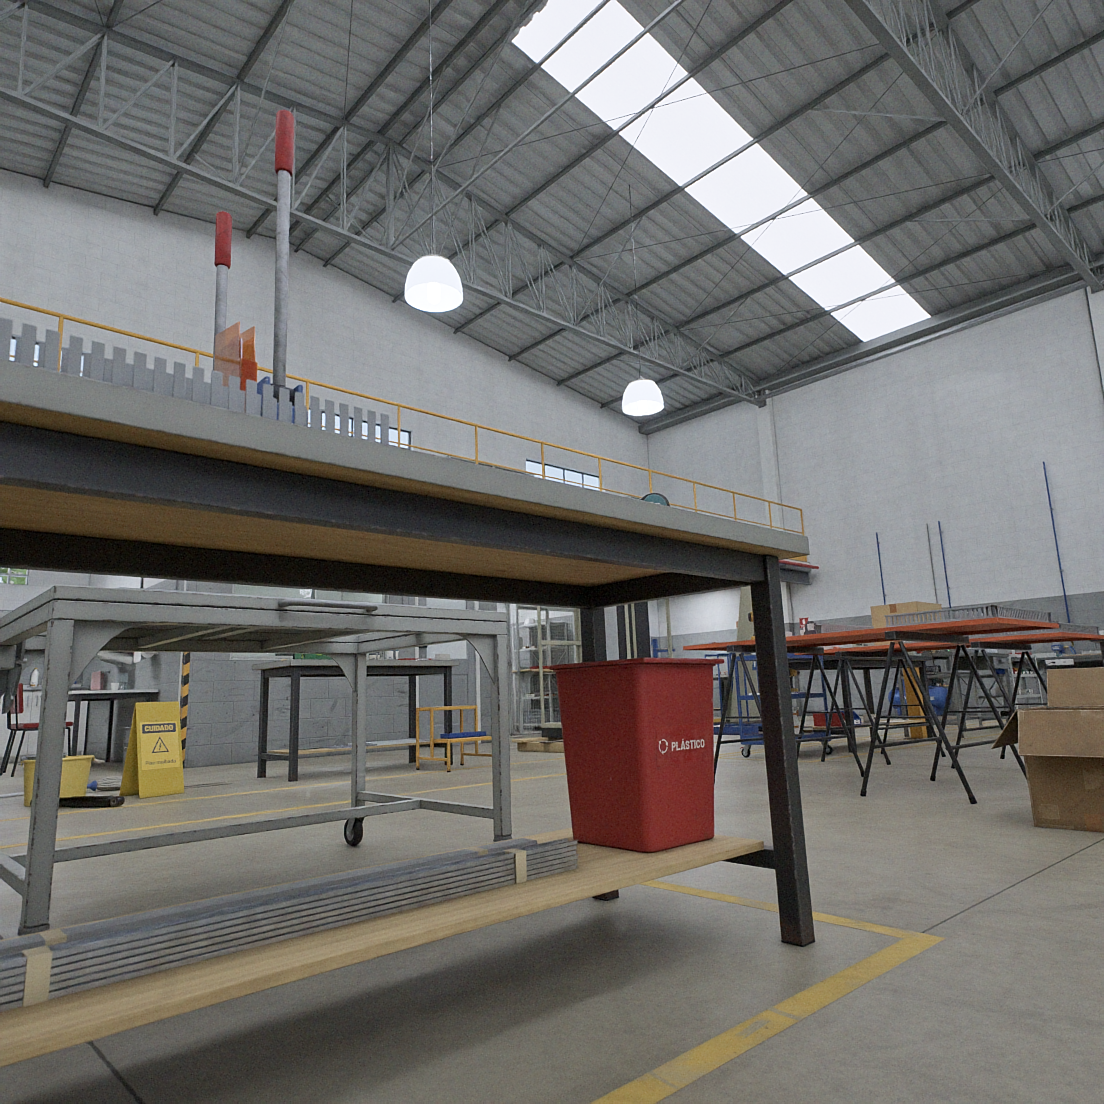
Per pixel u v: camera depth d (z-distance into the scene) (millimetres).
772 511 16253
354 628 2038
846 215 11903
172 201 11807
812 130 10407
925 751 6230
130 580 9038
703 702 1735
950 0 8640
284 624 1912
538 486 1219
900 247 12513
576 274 13645
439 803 2500
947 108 8318
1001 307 13455
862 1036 1177
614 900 1988
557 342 15853
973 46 9135
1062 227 11477
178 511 1190
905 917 1770
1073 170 10786
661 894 2032
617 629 8350
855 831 2842
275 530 1339
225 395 983
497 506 1226
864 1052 1126
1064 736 2764
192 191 11661
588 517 1323
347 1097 1047
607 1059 1126
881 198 11528
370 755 8018
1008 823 2923
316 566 1604
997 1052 1118
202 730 7385
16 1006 878
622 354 15899
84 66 9078
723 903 1928
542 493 1222
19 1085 1128
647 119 10241
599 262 13288
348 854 2731
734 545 1622
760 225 12024
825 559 15428
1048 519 12646
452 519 1170
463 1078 1085
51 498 1096
